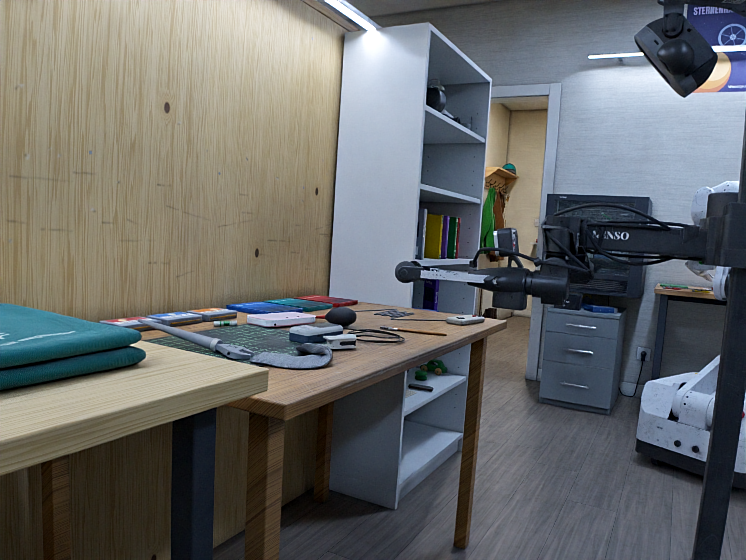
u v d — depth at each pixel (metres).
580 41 3.892
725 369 0.858
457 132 2.337
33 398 0.547
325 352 1.044
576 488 2.313
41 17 1.105
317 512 1.991
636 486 2.357
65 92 1.170
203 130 1.524
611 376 3.331
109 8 1.236
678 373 3.697
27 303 1.145
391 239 2.006
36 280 1.157
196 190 1.525
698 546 0.884
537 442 2.839
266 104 1.738
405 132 1.962
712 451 0.871
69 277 1.223
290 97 1.837
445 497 2.171
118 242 1.326
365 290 2.064
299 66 1.862
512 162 7.694
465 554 1.775
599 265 3.902
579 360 3.415
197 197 1.531
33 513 1.191
